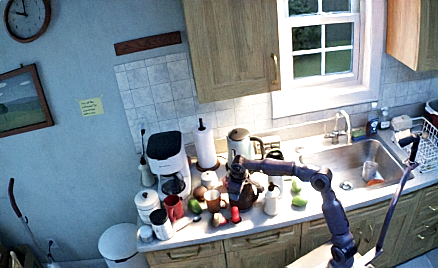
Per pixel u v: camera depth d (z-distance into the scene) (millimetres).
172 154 1564
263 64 1441
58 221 2155
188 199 1715
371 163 1906
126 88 1728
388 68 1881
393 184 1589
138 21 1561
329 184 1059
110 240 1909
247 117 1927
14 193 1979
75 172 1963
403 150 1769
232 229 1511
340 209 1082
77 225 2195
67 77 1647
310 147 1953
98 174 1995
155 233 1490
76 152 1892
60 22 1488
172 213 1534
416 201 1677
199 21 1298
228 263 1671
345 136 1998
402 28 1580
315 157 1936
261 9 1305
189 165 1926
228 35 1347
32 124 1737
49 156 1877
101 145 1893
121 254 1831
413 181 1580
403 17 1540
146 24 1576
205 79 1435
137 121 1833
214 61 1404
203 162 1865
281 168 1125
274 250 1669
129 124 1842
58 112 1741
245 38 1363
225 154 2004
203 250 1597
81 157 1915
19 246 2172
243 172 1231
